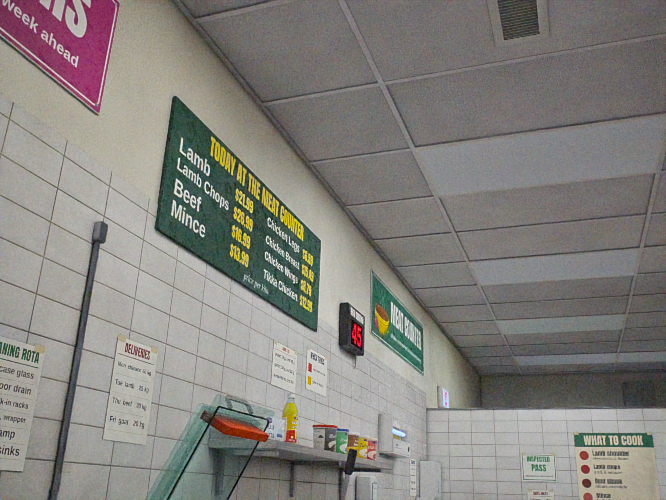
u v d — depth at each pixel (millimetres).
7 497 1545
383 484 4484
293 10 2494
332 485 3568
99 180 1962
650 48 2623
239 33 2631
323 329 3649
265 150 3130
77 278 1836
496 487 5560
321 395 3531
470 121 3181
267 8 2489
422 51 2688
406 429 5221
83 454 1797
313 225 3653
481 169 3621
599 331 6946
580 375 9160
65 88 1854
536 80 2848
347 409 3914
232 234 2704
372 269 4707
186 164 2412
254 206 2924
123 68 2128
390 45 2660
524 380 9389
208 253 2506
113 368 1944
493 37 2590
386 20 2521
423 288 5726
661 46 2609
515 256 4917
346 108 3112
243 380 2710
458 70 2795
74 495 1750
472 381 8904
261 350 2893
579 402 9044
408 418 5315
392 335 5043
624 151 3380
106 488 1871
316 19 2537
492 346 7767
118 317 1990
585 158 3463
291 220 3315
